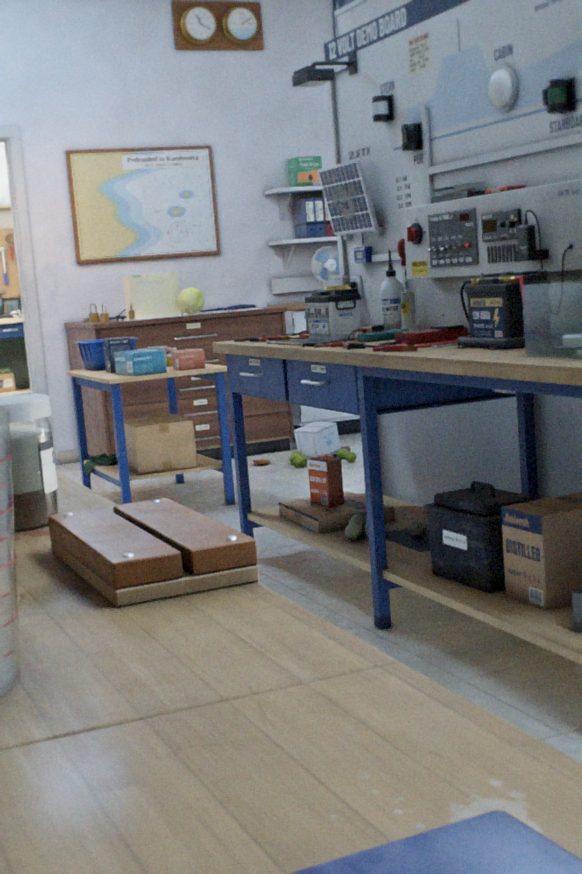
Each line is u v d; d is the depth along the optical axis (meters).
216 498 6.129
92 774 0.513
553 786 0.467
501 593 3.325
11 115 7.450
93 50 7.609
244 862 0.426
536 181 3.545
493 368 2.852
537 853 0.375
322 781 0.488
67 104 7.578
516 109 3.592
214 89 7.944
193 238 7.963
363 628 3.730
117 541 0.834
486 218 3.612
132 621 0.742
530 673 3.211
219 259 8.072
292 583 4.335
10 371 11.206
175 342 7.196
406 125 4.091
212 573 0.799
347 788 0.479
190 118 7.899
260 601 0.764
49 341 7.678
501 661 3.326
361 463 6.863
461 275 3.806
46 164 7.563
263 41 8.044
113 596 0.778
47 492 1.060
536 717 2.904
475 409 4.213
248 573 0.808
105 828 0.461
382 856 0.381
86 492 1.225
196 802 0.478
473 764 0.493
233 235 8.094
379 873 0.370
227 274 8.104
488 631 3.601
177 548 0.818
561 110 3.320
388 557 3.836
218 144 7.991
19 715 0.592
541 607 3.150
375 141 4.428
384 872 0.371
